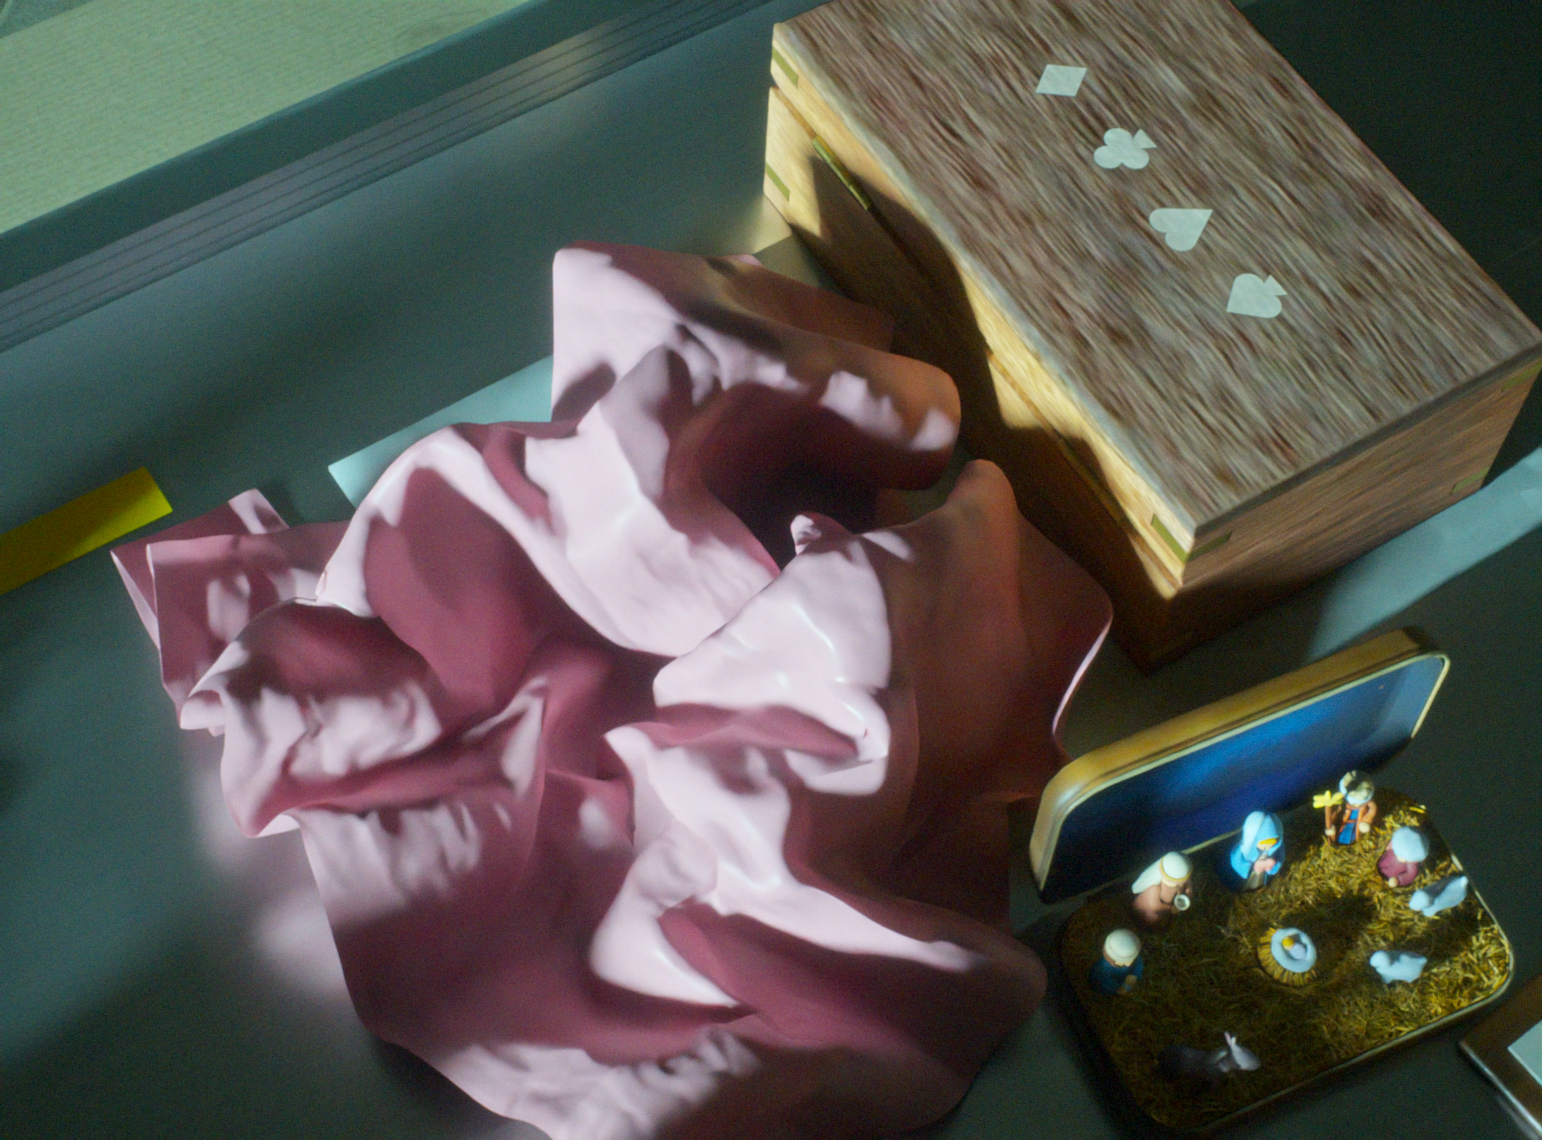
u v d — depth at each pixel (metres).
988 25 0.652
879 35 0.648
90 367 0.666
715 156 0.713
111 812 0.600
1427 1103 0.578
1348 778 0.574
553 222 0.698
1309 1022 0.573
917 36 0.649
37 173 1.782
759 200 0.706
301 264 0.687
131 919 0.586
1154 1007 0.573
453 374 0.670
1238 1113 0.561
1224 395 0.594
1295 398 0.594
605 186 0.706
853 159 0.644
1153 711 0.627
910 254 0.644
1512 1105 0.576
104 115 1.812
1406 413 0.594
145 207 0.668
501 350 0.675
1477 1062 0.580
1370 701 0.588
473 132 0.713
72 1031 0.571
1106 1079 0.574
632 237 0.697
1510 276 0.703
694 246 0.696
